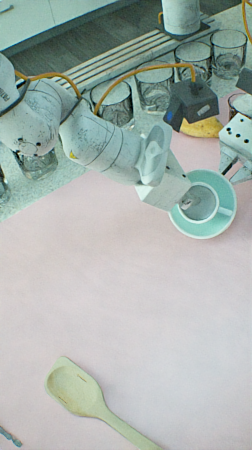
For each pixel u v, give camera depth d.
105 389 0.617
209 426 0.563
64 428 0.590
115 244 0.766
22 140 0.528
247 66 1.020
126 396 0.606
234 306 0.664
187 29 1.050
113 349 0.652
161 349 0.641
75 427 0.589
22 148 0.540
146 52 1.043
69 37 2.767
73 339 0.672
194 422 0.569
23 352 0.670
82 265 0.751
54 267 0.757
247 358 0.611
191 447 0.550
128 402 0.601
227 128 0.731
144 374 0.622
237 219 0.758
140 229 0.777
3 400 0.626
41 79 0.549
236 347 0.624
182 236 0.755
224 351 0.624
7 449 0.580
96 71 1.023
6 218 0.842
